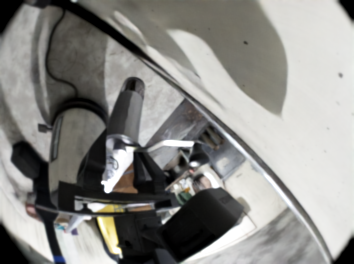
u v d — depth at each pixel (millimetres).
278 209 1321
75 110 200
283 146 71
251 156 261
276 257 452
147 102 347
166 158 2411
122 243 73
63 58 144
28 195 180
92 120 221
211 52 53
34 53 82
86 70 196
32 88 119
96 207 158
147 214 89
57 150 130
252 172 1839
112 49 202
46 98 160
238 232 1550
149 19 59
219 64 59
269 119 63
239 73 51
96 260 1203
